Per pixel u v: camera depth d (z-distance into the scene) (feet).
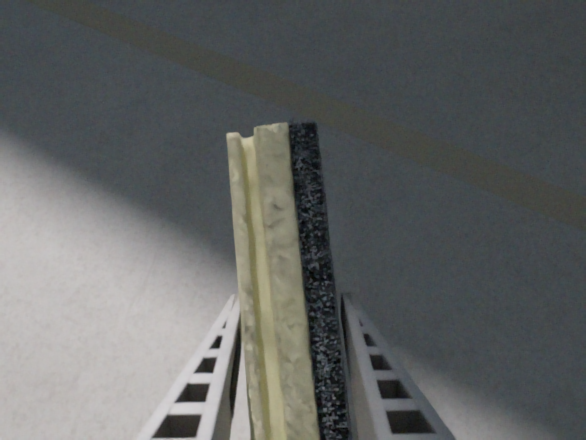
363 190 1.132
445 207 1.103
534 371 0.903
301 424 0.440
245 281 0.461
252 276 0.468
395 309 0.973
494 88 1.306
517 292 0.988
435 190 1.129
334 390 0.440
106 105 1.296
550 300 0.978
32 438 0.855
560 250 1.038
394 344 0.935
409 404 0.334
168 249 1.056
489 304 0.975
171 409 0.331
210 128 1.245
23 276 1.026
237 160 0.481
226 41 1.431
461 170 1.158
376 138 1.217
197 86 1.330
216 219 1.095
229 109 1.280
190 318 0.970
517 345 0.930
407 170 1.161
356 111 1.268
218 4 1.529
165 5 1.531
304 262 0.457
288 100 1.294
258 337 0.463
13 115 1.282
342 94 1.304
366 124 1.243
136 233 1.079
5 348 0.943
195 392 0.363
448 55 1.381
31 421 0.870
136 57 1.399
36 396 0.893
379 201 1.114
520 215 1.088
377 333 0.429
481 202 1.108
